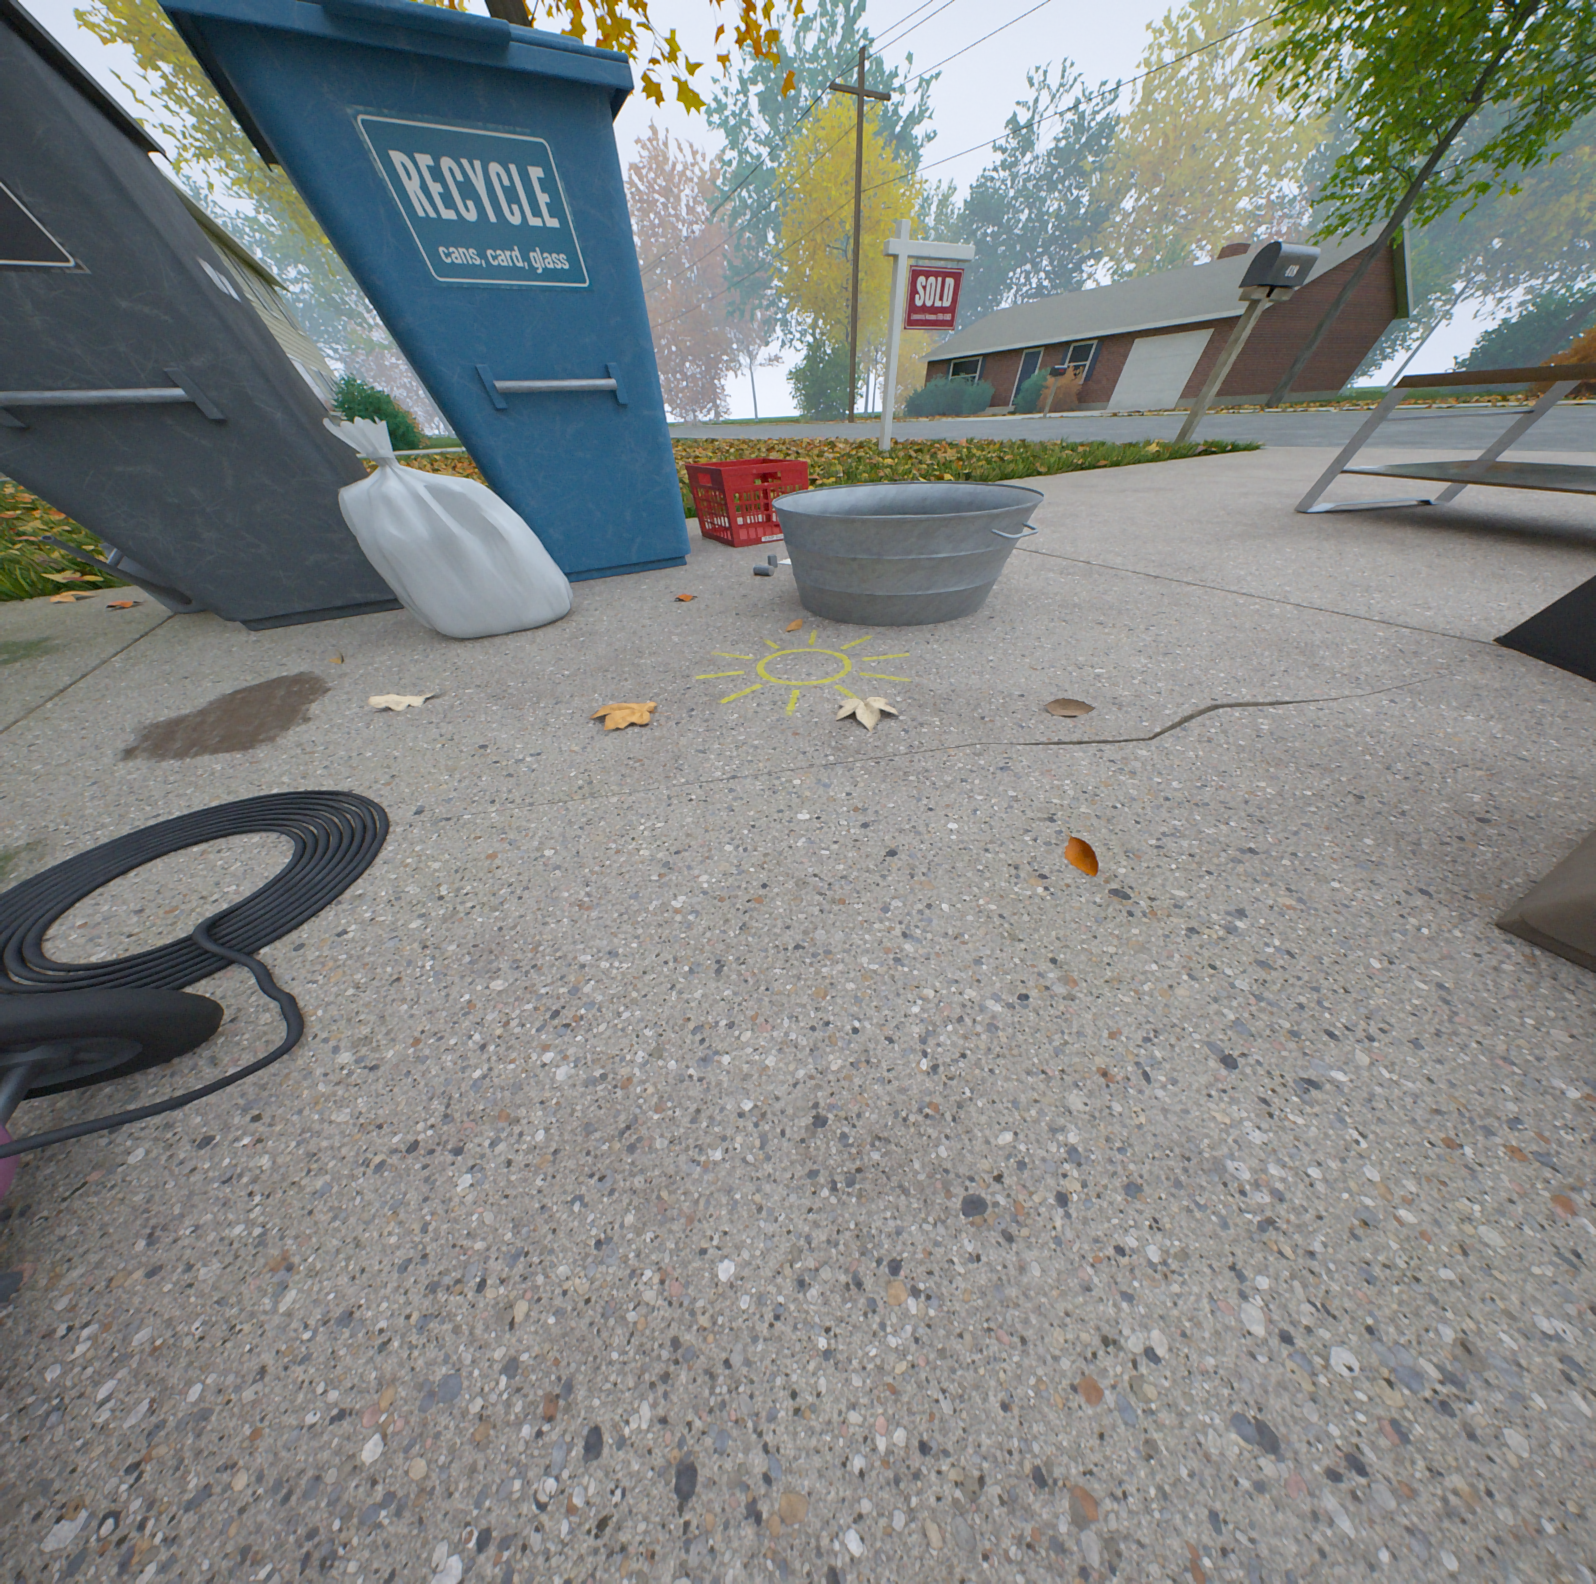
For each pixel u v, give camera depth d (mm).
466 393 941
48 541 955
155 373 769
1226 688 711
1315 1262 241
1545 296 16281
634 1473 200
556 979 381
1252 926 393
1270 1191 263
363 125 679
